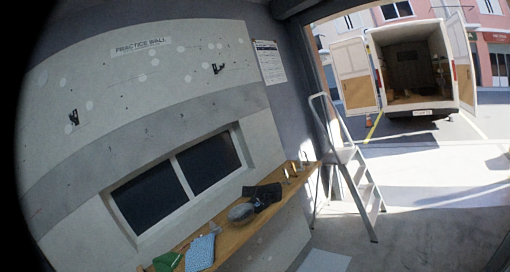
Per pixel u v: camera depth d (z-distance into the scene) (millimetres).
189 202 811
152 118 607
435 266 793
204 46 795
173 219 723
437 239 993
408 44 4349
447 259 778
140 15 513
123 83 472
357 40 3182
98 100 378
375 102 3594
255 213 796
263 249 1111
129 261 425
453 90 2448
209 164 933
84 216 293
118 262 376
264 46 1328
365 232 1440
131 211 546
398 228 1318
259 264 1067
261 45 1300
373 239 1281
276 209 816
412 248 1055
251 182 1072
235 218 772
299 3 1135
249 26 1187
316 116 1185
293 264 1337
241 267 944
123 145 494
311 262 1310
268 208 811
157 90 616
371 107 3691
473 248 689
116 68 428
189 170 832
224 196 911
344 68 3615
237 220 753
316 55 1716
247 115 1060
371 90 3527
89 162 352
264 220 751
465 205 1096
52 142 179
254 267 1029
